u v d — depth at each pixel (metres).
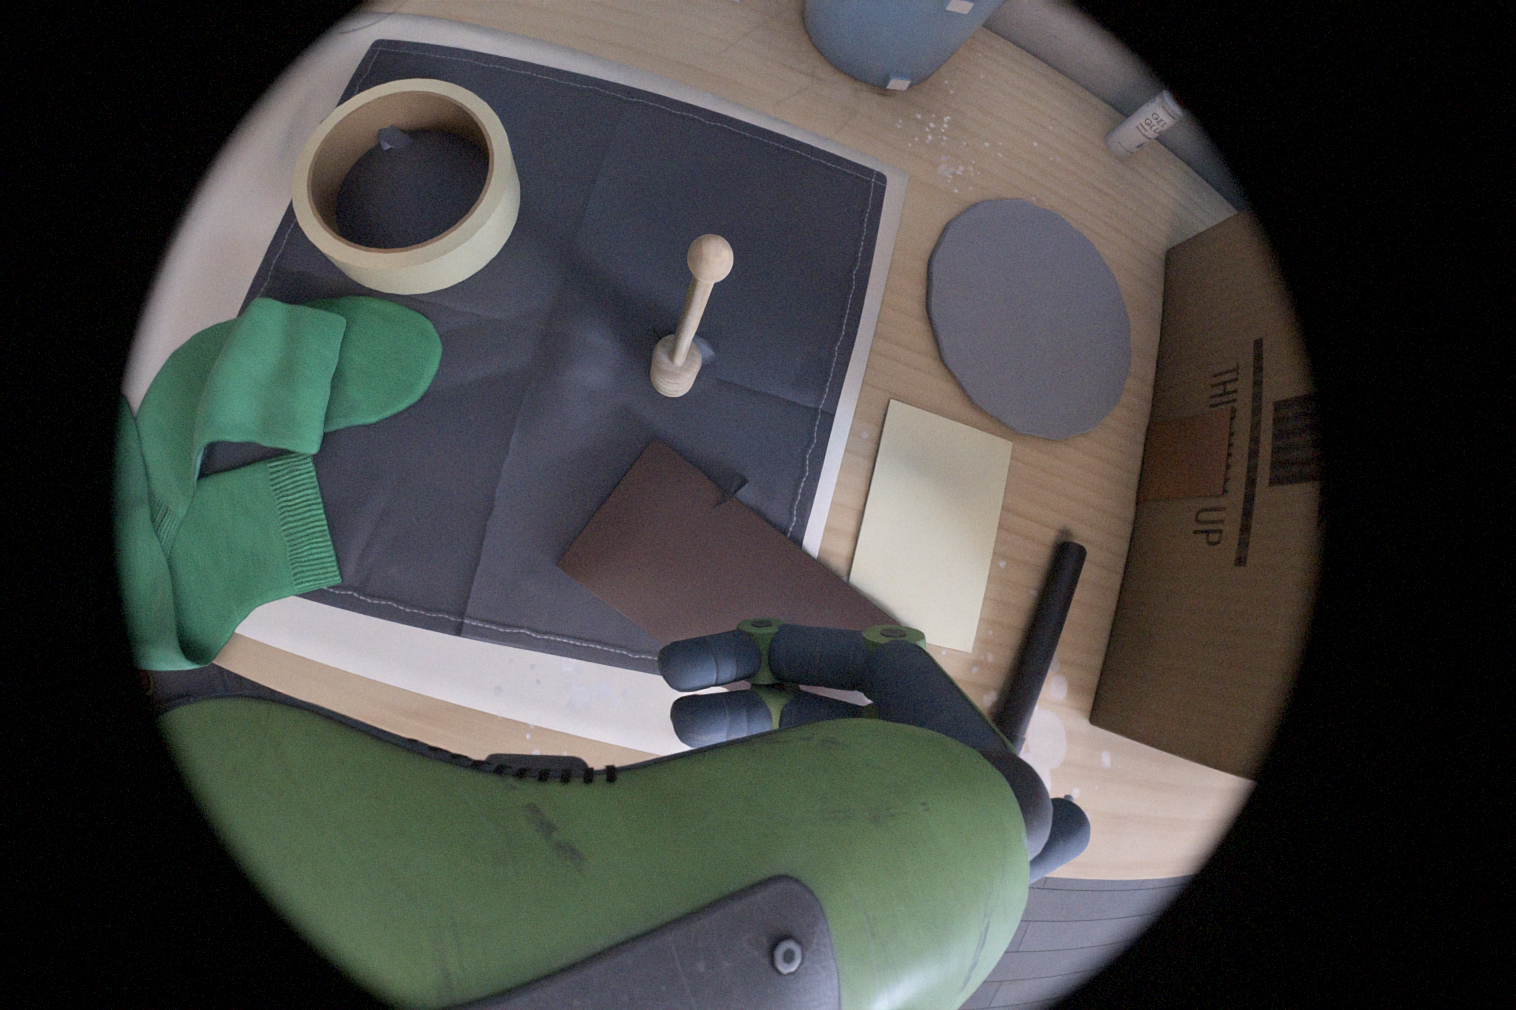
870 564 0.252
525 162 0.237
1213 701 0.204
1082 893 1.090
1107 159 0.305
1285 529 0.193
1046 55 0.302
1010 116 0.292
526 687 0.222
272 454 0.208
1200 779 0.284
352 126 0.205
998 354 0.268
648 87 0.252
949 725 0.084
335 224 0.217
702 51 0.259
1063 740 0.266
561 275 0.236
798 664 0.138
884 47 0.242
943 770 0.060
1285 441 0.202
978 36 0.295
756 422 0.247
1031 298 0.275
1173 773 0.280
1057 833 0.113
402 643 0.214
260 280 0.211
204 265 0.207
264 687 0.614
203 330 0.205
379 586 0.213
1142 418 0.291
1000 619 0.264
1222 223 0.261
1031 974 1.054
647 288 0.242
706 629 0.228
